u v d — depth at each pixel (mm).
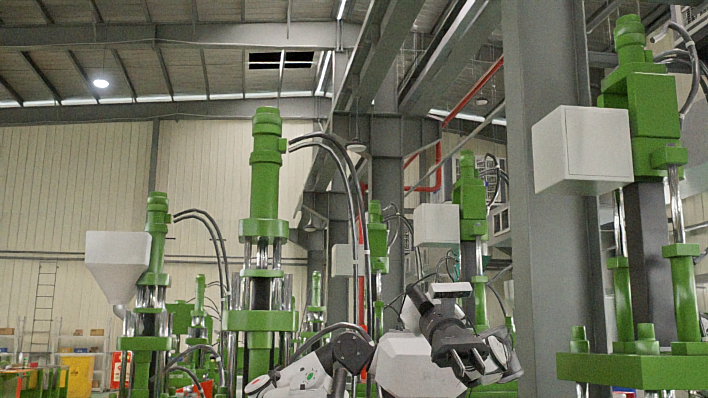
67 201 18464
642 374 2428
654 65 2963
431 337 1457
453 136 20633
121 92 18803
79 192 18564
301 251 19155
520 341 3932
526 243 3903
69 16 14362
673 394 3053
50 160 18627
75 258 18020
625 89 3121
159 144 19188
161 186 18944
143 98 19352
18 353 17256
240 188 19261
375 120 9456
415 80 9354
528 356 3812
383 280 8988
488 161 11608
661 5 13572
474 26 6763
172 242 18647
